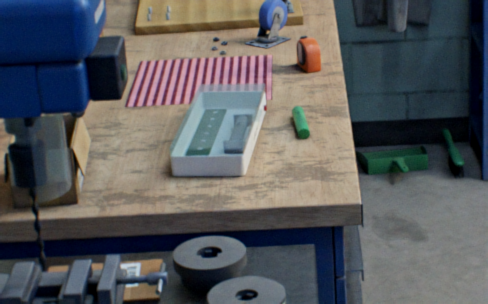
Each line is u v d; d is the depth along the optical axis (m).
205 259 1.913
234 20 3.015
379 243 3.933
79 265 1.544
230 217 2.091
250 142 2.274
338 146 2.315
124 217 2.087
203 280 1.891
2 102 1.371
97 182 2.211
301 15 3.024
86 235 2.097
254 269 1.971
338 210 2.091
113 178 2.224
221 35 2.982
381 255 3.858
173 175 2.218
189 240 1.975
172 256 2.024
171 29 3.012
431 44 4.526
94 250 2.141
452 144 4.471
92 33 1.350
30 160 1.440
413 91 4.591
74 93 1.369
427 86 4.585
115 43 1.415
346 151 2.292
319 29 2.992
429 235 3.969
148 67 2.782
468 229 3.996
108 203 2.127
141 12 3.107
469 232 3.977
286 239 2.142
